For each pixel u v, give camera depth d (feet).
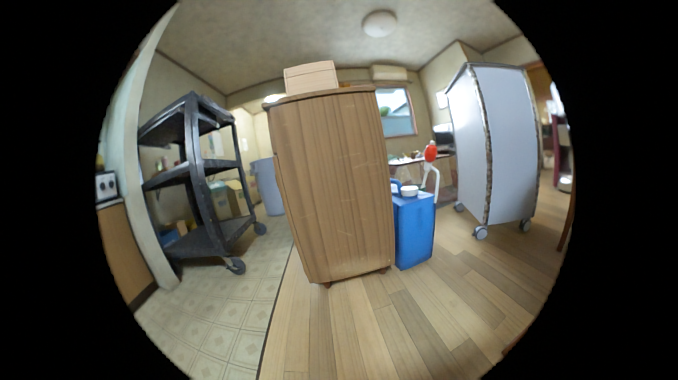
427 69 7.026
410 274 1.555
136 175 0.971
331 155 1.294
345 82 7.428
